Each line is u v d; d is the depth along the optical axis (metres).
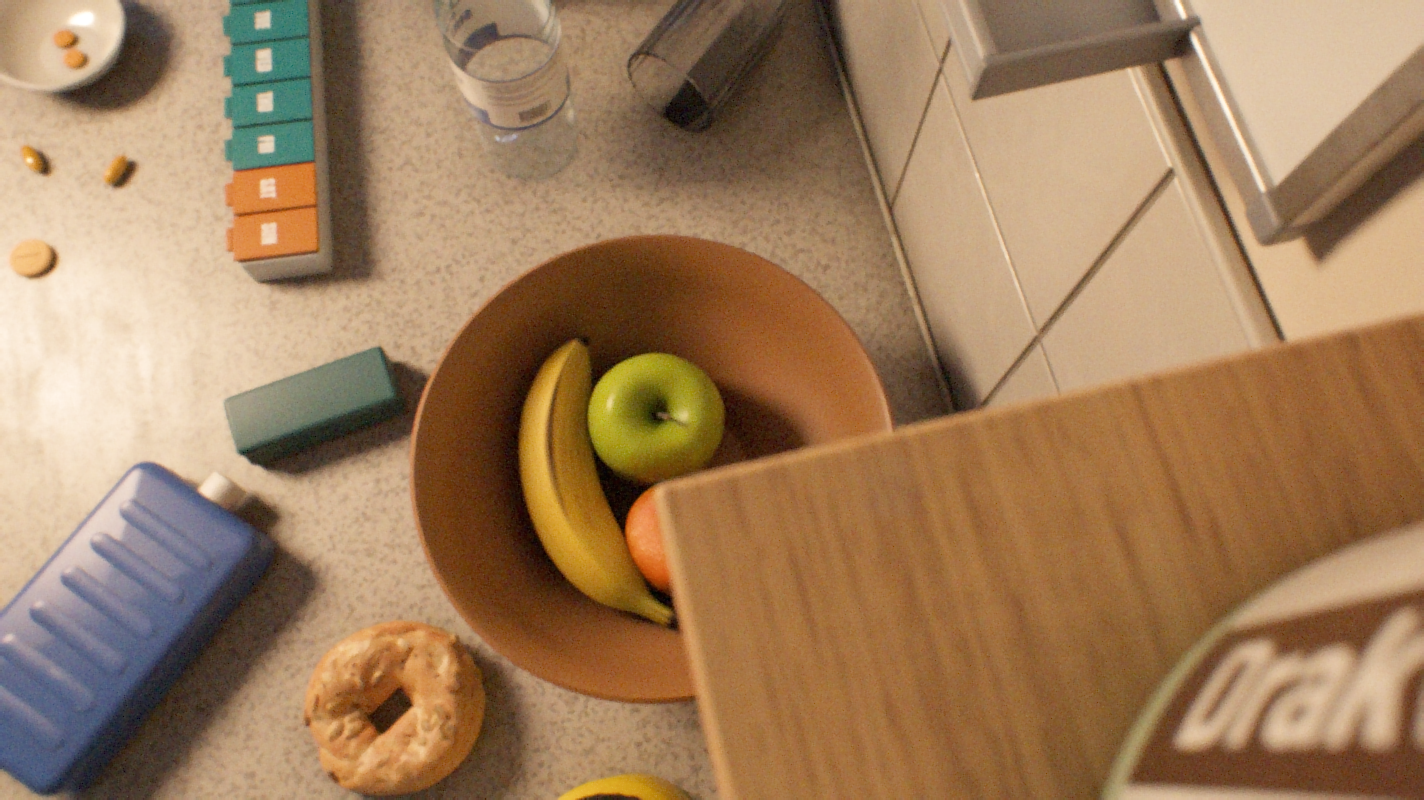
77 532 0.592
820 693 0.155
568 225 0.691
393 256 0.683
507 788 0.582
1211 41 0.321
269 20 0.704
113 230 0.688
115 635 0.573
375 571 0.619
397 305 0.673
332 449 0.642
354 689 0.573
